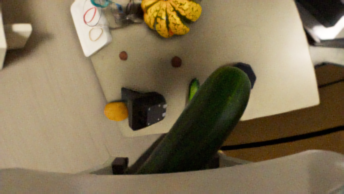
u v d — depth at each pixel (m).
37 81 0.365
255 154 0.366
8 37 0.263
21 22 0.345
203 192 0.053
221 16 0.312
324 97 0.458
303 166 0.059
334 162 0.054
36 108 0.348
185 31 0.303
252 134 0.460
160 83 0.425
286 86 0.290
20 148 0.290
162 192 0.055
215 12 0.315
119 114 0.467
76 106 0.451
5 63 0.298
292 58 0.272
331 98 0.428
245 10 0.288
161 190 0.056
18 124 0.300
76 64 0.484
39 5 0.398
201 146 0.089
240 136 0.478
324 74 0.645
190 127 0.095
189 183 0.060
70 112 0.429
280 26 0.267
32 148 0.314
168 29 0.296
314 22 0.705
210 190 0.054
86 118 0.470
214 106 0.091
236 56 0.321
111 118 0.477
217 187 0.055
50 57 0.411
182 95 0.405
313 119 0.382
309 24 0.721
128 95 0.465
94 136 0.476
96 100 0.519
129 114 0.377
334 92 0.451
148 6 0.292
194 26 0.343
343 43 0.498
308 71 0.264
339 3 0.549
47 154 0.341
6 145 0.264
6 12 0.308
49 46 0.413
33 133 0.326
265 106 0.320
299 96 0.283
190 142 0.092
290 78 0.283
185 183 0.060
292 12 0.250
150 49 0.410
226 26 0.313
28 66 0.350
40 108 0.357
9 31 0.249
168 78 0.410
